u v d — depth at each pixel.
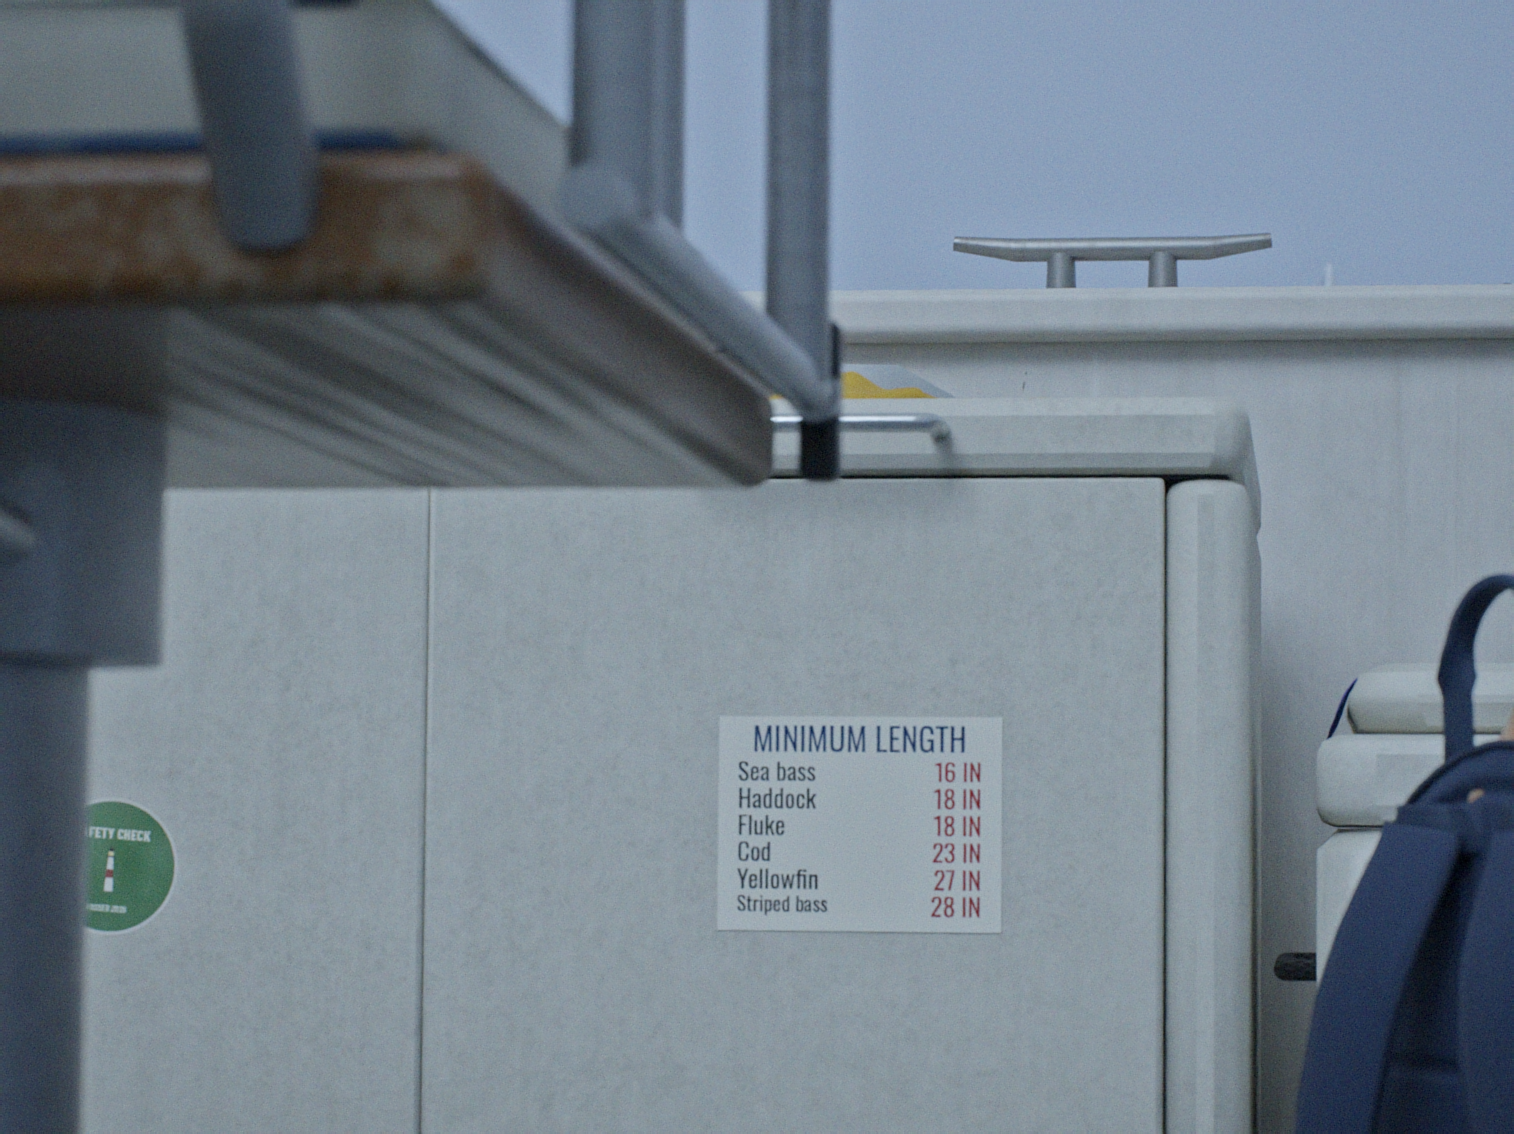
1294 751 3.051
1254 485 2.611
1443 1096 1.667
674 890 2.411
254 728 2.452
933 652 2.400
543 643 2.432
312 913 2.439
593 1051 2.411
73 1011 1.127
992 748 2.390
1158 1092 2.365
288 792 2.446
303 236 0.886
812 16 1.284
